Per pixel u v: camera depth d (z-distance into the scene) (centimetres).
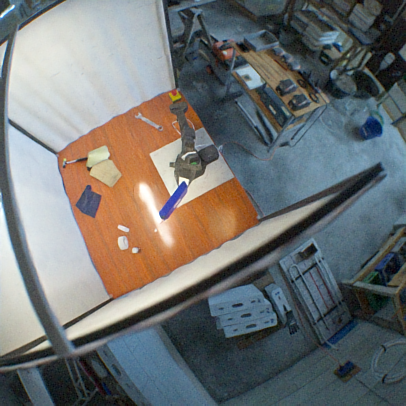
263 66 162.1
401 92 176.6
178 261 125.4
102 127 142.8
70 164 137.4
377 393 80.0
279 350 189.5
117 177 133.4
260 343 191.5
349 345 158.2
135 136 141.0
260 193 222.2
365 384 98.5
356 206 219.7
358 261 207.1
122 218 130.1
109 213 130.7
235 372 184.9
